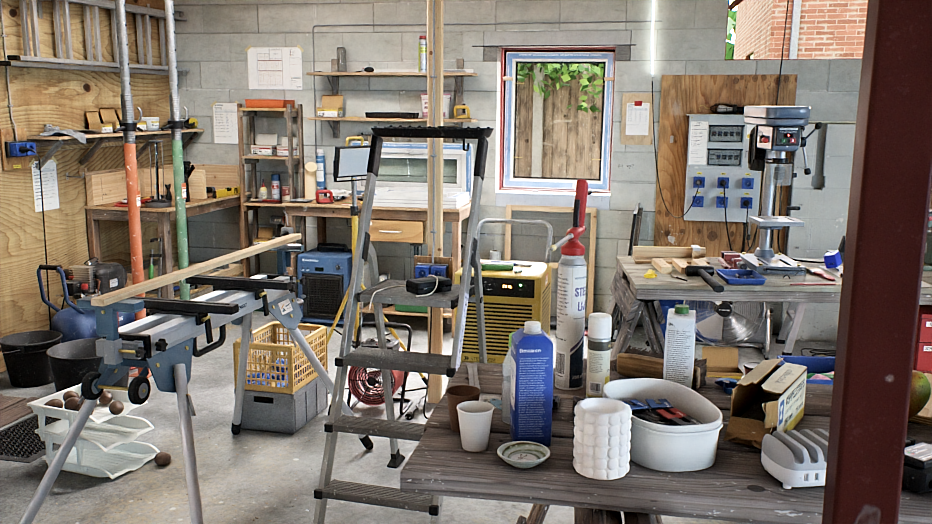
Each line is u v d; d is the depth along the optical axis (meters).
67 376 4.503
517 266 4.428
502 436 1.761
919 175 1.098
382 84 6.352
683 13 5.815
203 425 4.304
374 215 5.893
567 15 5.981
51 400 3.788
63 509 3.432
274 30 6.462
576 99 8.684
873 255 1.126
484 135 3.317
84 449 3.998
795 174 3.732
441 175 4.424
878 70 1.088
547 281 4.404
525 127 8.844
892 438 1.161
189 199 6.027
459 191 6.089
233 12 6.508
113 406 3.748
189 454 2.783
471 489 1.572
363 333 6.001
